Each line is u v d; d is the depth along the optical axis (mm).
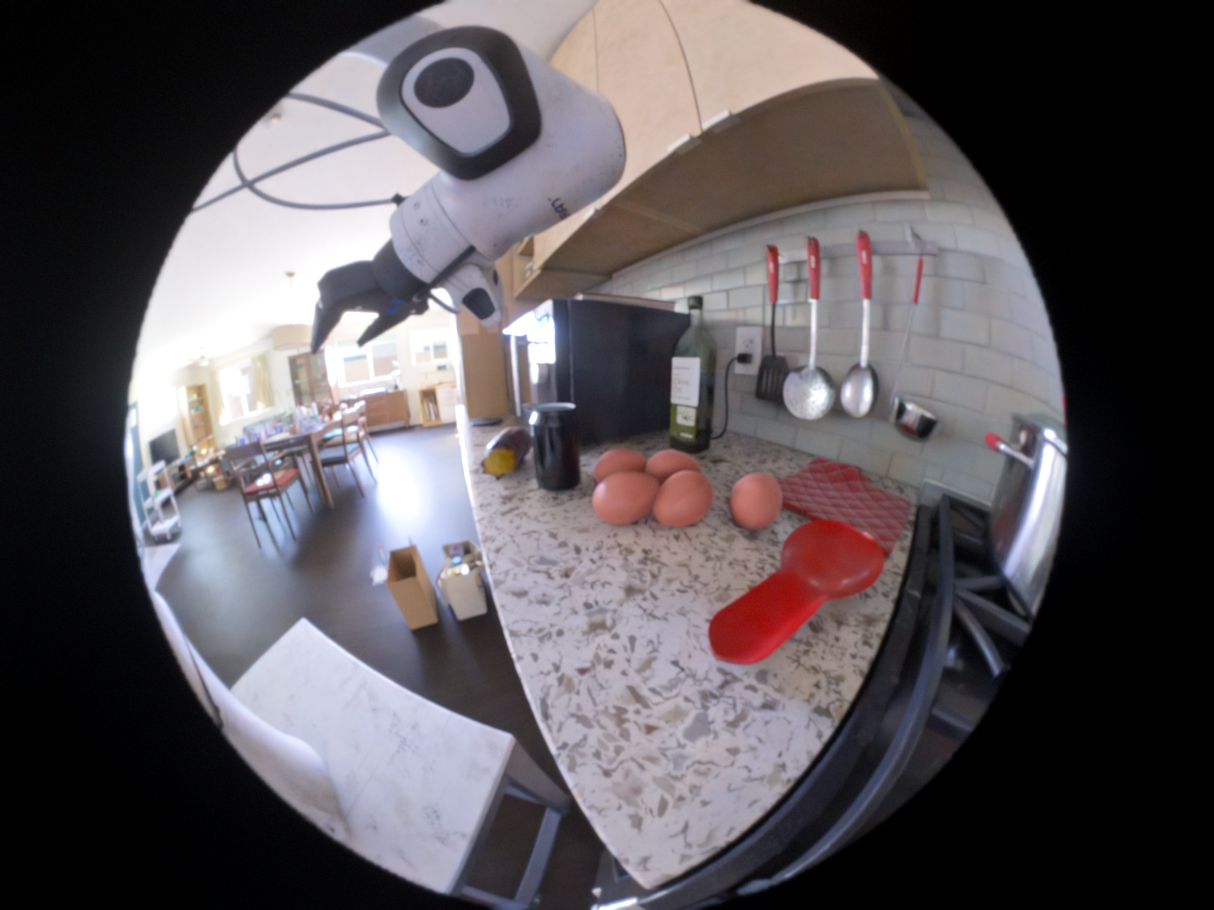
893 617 135
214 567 820
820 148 198
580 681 137
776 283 436
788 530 268
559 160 120
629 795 72
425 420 5107
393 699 193
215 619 497
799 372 448
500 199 135
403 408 4874
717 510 323
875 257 289
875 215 254
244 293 1363
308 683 165
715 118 193
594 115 101
